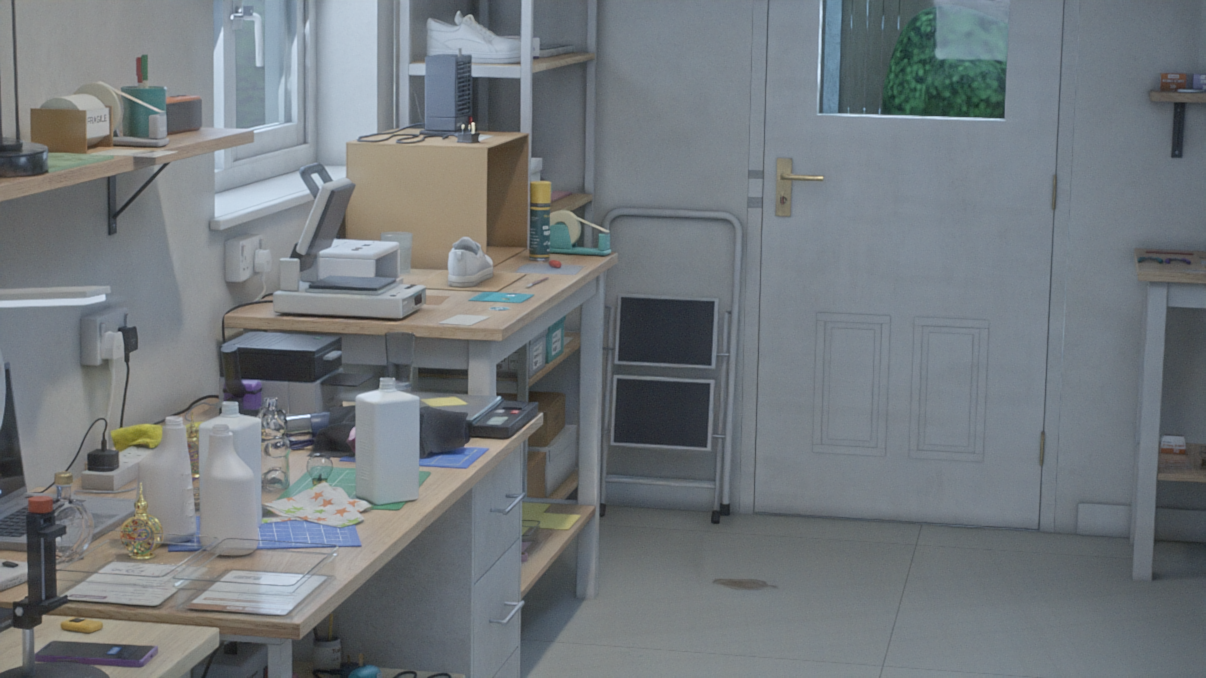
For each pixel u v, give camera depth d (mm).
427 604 4560
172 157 4211
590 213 7122
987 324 6999
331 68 6217
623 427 7119
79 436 4423
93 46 4400
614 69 7097
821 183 7032
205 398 4900
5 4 4030
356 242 5537
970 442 7065
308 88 6172
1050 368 6986
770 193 7065
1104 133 6853
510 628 4883
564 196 7001
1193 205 6837
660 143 7105
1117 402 6964
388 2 6270
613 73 7100
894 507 7139
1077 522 7030
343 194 5093
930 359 7047
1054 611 6223
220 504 3702
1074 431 7001
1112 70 6822
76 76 4331
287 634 3381
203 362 5044
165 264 4804
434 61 5994
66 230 4321
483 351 4993
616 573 6521
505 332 4978
